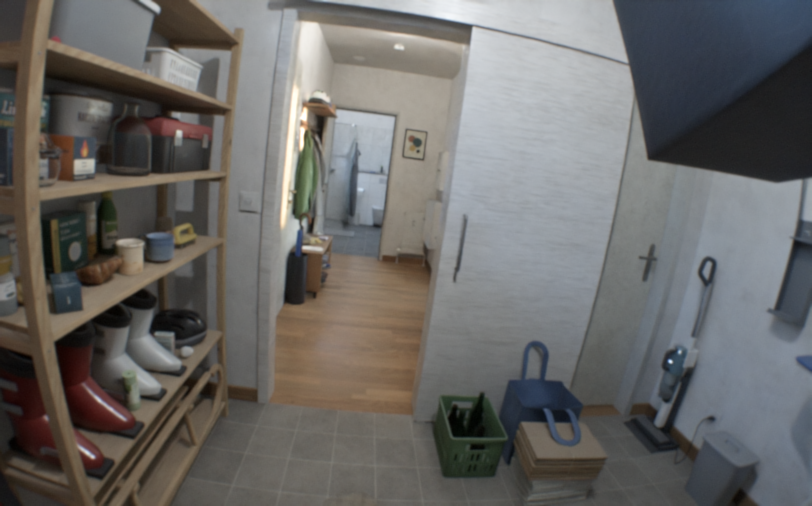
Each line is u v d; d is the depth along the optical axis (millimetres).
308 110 3499
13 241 703
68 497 662
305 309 3254
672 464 1684
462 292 1824
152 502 1064
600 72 1665
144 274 1007
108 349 1023
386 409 2035
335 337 2820
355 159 7308
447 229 1755
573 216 1796
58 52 534
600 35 1611
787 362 1300
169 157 1119
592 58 1649
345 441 1731
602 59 1653
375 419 1934
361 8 1570
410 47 3722
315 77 3594
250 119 1637
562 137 1714
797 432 1164
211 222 1713
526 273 1833
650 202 1999
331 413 1929
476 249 1786
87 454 734
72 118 789
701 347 1835
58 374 615
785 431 1224
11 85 678
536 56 1628
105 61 673
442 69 4422
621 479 1591
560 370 1969
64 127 778
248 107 1626
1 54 468
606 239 1837
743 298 1608
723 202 1801
